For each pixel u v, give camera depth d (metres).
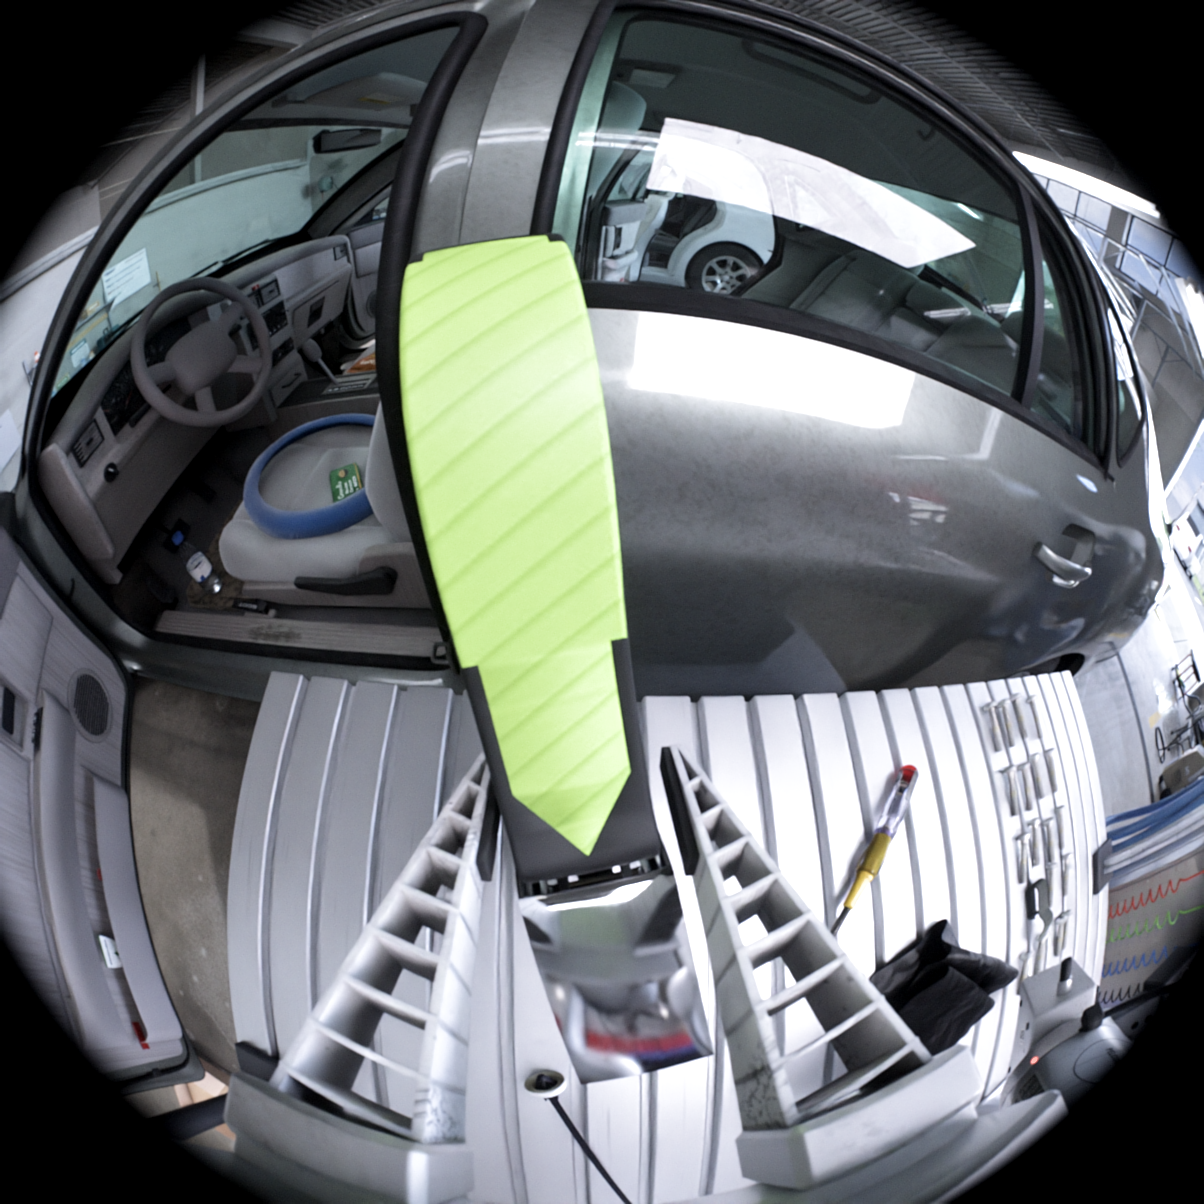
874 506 0.304
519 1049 0.158
